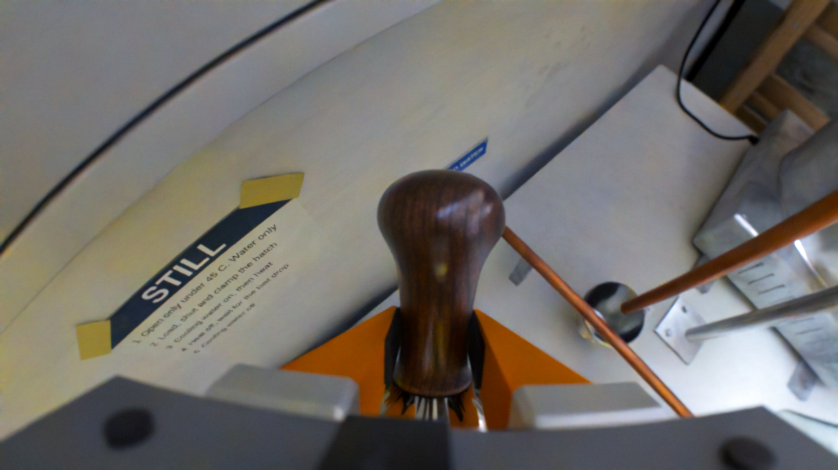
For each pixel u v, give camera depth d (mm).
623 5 277
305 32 75
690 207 383
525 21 202
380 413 97
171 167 76
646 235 374
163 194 123
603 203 397
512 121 307
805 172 244
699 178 399
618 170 415
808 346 259
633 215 387
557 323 345
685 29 539
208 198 142
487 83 230
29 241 57
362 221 257
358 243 278
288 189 174
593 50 311
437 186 90
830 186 211
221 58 69
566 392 51
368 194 235
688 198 388
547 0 198
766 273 274
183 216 138
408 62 166
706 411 283
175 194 127
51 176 53
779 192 278
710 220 337
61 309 115
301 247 222
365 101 167
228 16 60
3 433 122
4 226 50
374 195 241
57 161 53
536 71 265
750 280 297
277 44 73
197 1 53
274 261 212
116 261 125
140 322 158
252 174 151
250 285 211
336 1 74
